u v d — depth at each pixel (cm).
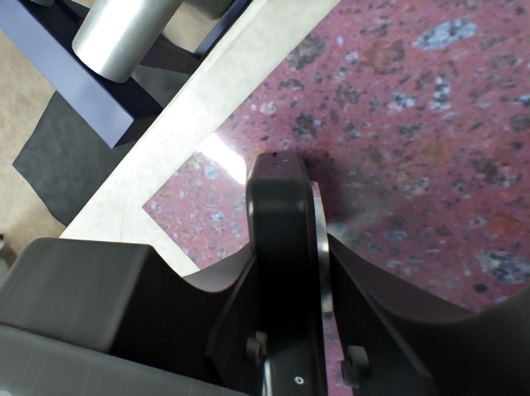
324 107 13.1
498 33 10.5
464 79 11.1
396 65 11.8
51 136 133.6
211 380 5.1
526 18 10.1
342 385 15.5
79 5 31.6
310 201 8.7
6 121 145.8
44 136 135.2
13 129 144.9
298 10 12.9
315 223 8.8
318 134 13.4
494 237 11.7
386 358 5.2
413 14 11.3
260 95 14.1
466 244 12.1
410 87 11.7
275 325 9.7
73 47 20.2
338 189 13.6
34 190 145.7
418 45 11.4
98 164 126.0
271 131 14.3
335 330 15.0
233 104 14.9
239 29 14.0
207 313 5.0
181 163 16.8
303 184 8.9
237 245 16.3
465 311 5.1
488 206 11.5
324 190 13.8
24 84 135.5
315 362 9.4
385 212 13.0
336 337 15.0
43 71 22.4
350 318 7.7
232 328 6.2
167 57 52.6
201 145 15.9
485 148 11.2
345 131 13.0
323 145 13.4
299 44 13.0
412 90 11.7
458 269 12.4
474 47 10.8
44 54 22.0
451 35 11.0
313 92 13.2
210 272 7.9
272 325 9.7
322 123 13.3
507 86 10.7
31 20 22.0
